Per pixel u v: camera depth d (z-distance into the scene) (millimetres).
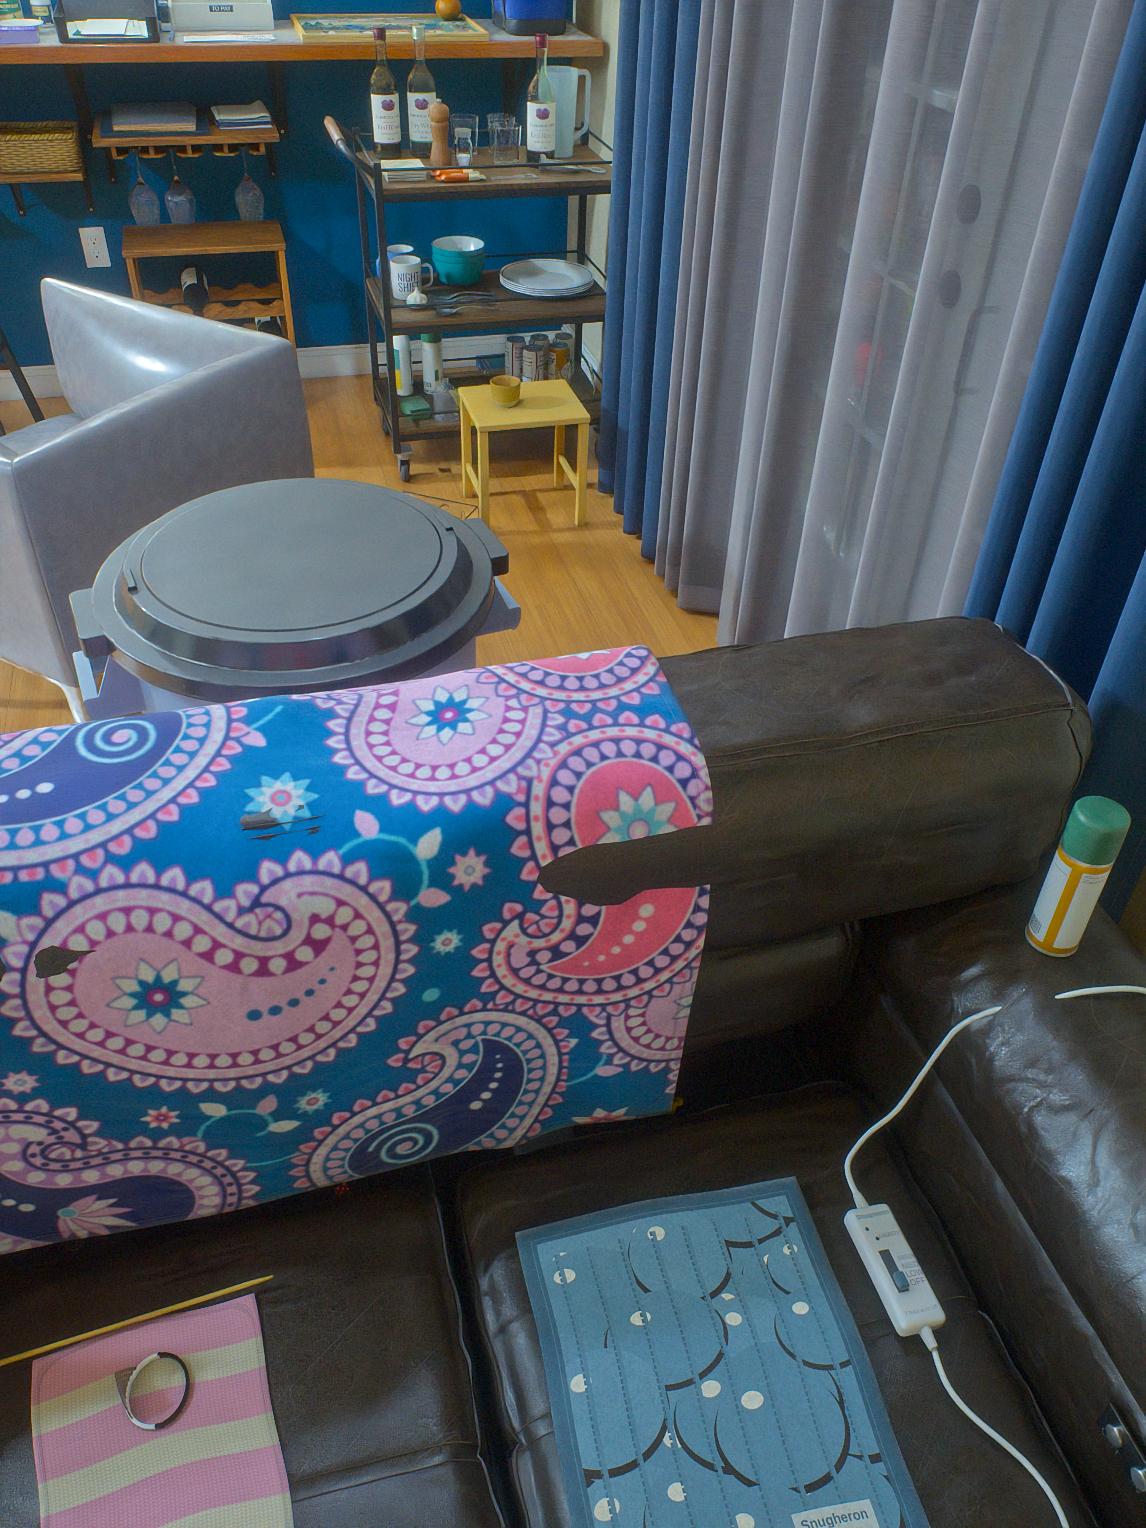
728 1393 1083
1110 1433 1017
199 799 1012
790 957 1261
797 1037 1612
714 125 2346
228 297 3730
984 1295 1212
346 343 4001
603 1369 1096
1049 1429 1106
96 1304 1139
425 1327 1136
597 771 1059
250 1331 1115
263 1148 1150
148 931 967
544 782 1044
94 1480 1014
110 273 3671
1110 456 1366
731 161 2320
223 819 1002
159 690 1586
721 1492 1020
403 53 3173
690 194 2460
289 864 995
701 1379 1092
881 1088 1365
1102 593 1494
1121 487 1391
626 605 2968
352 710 1120
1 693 2604
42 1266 1190
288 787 1031
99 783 1017
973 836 1187
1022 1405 1104
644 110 2655
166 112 3299
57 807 990
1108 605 1507
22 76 3301
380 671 1523
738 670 1196
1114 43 1310
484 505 3157
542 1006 1156
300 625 1529
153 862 973
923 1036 1260
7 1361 1081
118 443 2025
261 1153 1155
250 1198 1200
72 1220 1150
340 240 3793
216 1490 1012
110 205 3556
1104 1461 1048
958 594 1767
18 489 1890
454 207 3825
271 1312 1134
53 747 1055
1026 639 1616
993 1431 1067
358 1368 1098
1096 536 1429
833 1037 1479
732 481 2689
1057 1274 1098
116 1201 1146
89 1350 1097
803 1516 1007
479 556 1752
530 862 1044
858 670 1202
